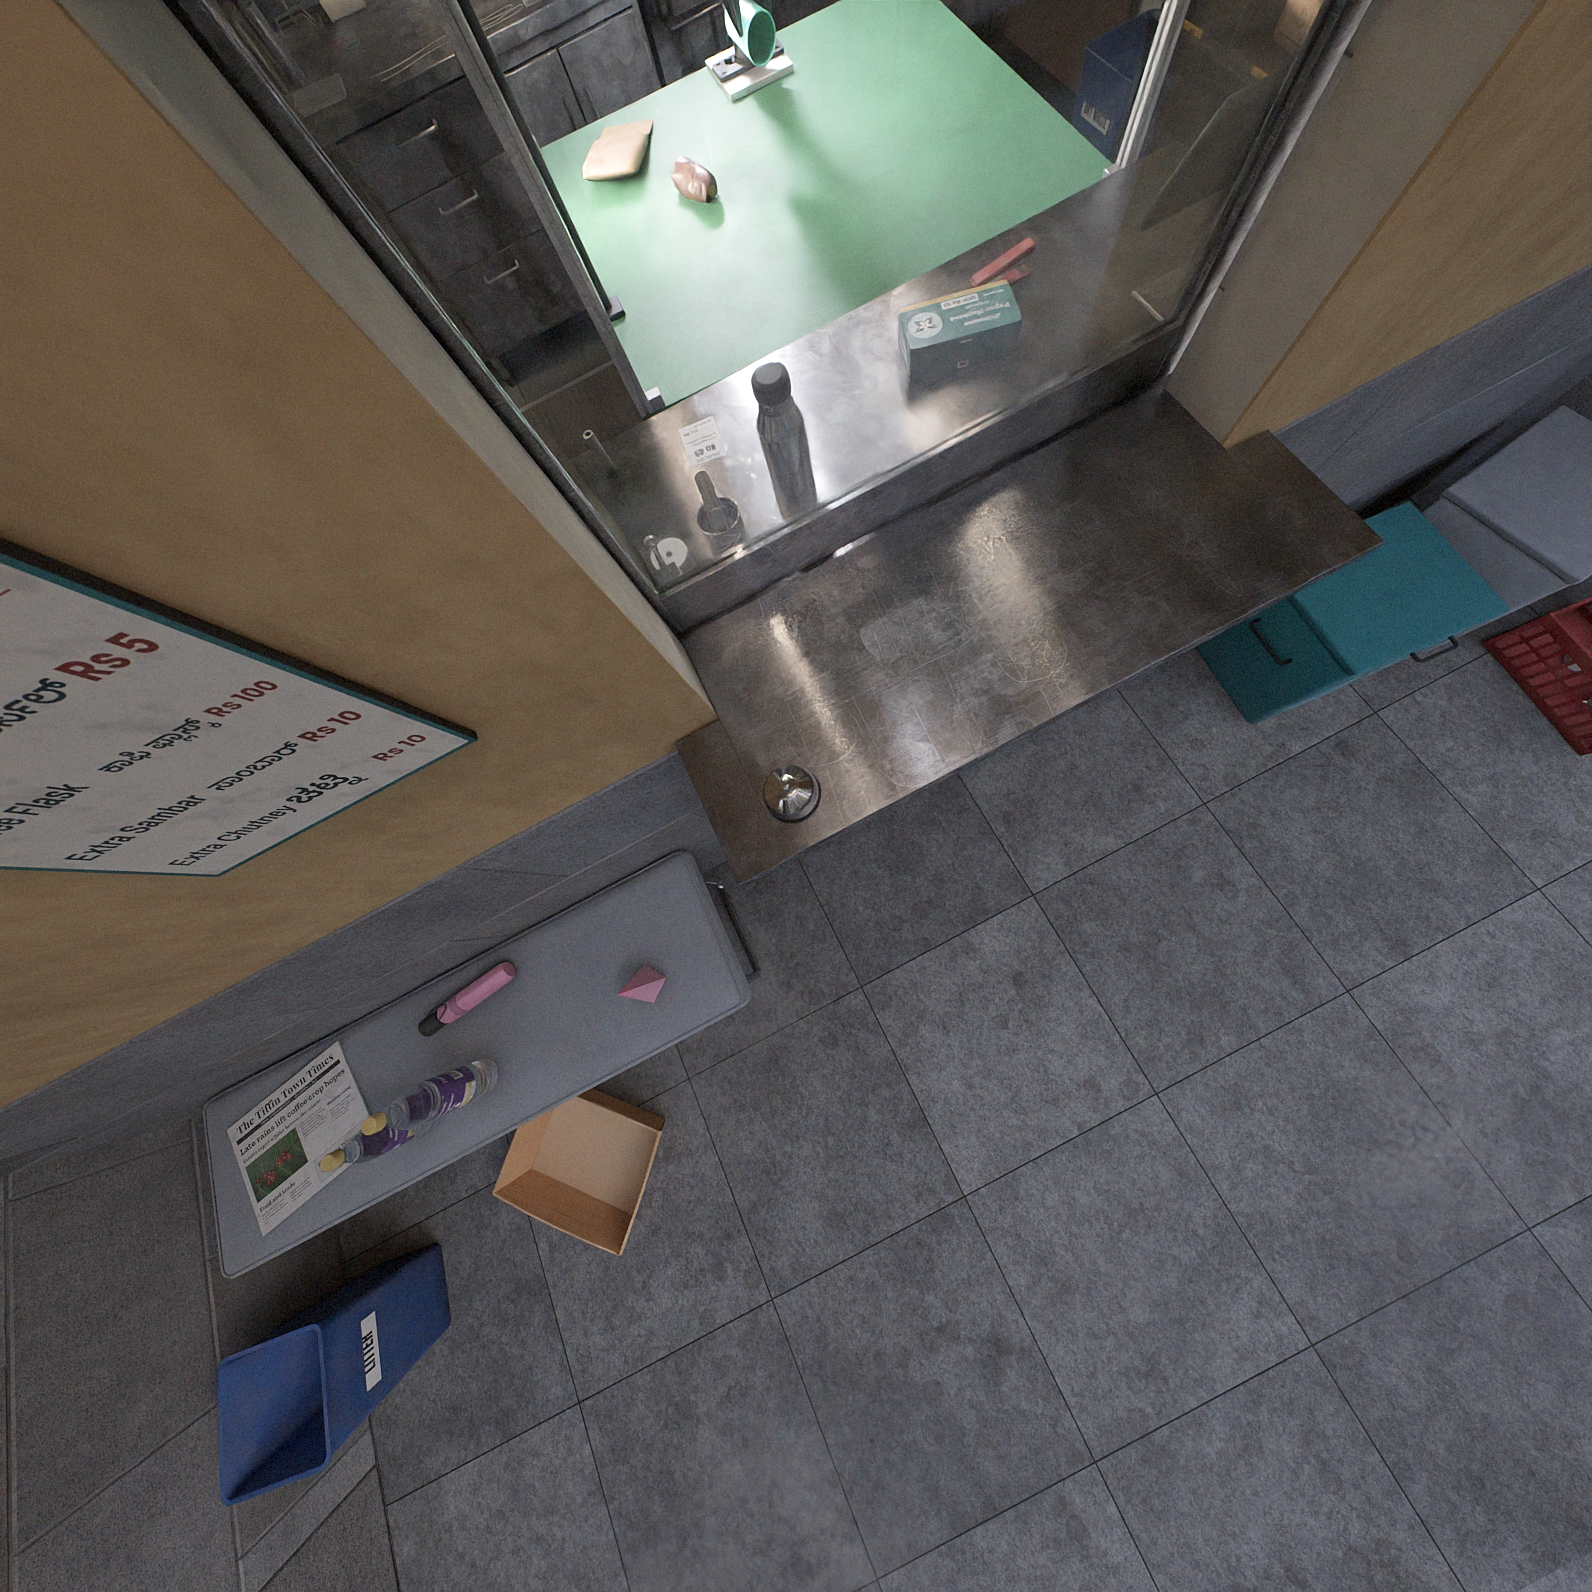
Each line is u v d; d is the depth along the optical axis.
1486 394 1.159
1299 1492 1.175
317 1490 1.297
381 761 0.512
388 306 0.320
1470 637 1.585
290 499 0.307
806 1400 1.331
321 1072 1.257
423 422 0.304
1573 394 1.463
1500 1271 1.223
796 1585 1.245
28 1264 1.091
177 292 0.224
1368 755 1.539
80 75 0.176
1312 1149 1.325
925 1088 1.472
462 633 0.447
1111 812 1.592
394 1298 1.362
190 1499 1.130
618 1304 1.437
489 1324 1.465
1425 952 1.399
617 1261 1.463
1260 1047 1.394
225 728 0.399
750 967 1.616
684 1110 1.538
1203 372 0.769
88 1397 1.079
